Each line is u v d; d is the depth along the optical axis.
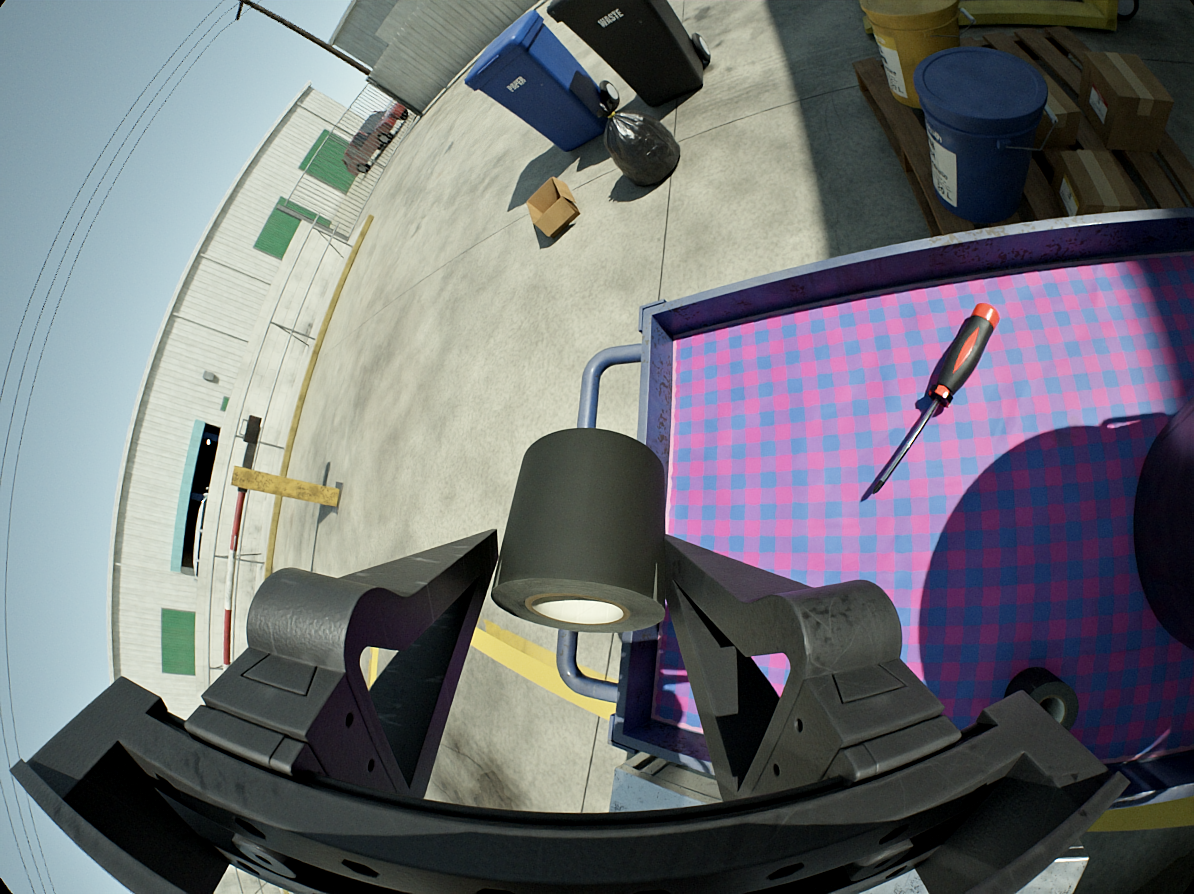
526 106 1.962
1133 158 0.350
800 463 0.365
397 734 0.066
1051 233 0.196
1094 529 0.175
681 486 0.443
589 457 0.114
